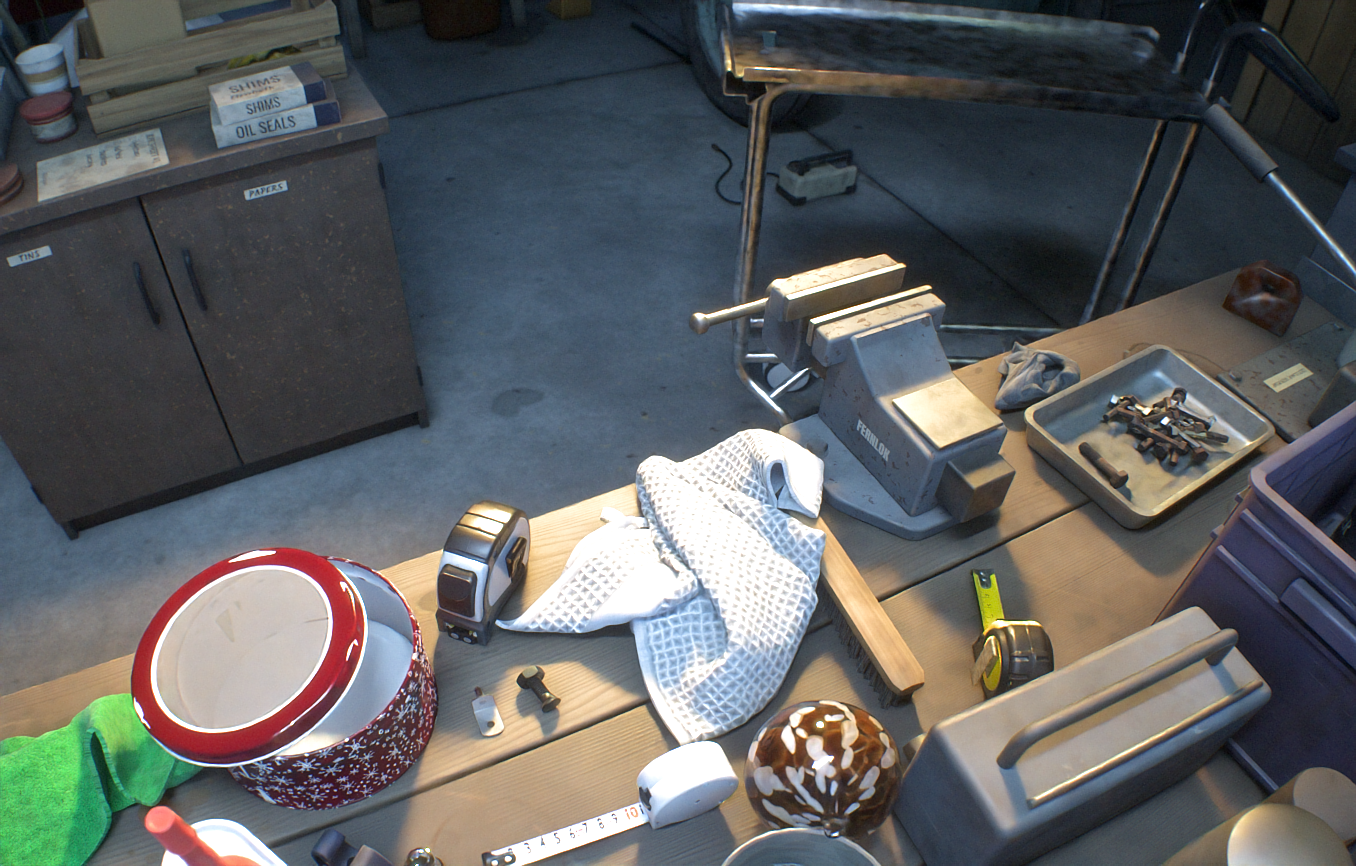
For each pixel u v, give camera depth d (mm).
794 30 1493
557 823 616
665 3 3987
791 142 3066
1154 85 1418
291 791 590
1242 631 608
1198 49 4005
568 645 719
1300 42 3055
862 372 791
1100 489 816
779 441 793
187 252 1506
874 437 805
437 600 694
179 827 346
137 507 1866
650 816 606
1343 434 624
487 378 2199
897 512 802
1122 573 778
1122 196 2924
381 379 1904
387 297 1779
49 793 583
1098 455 859
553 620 711
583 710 680
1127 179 3011
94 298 1487
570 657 712
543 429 2085
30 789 582
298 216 1577
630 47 3610
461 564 678
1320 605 533
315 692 565
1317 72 3041
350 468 1985
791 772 557
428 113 3169
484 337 2305
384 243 1696
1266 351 989
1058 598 759
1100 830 613
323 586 623
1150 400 933
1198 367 981
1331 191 3076
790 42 1454
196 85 1494
